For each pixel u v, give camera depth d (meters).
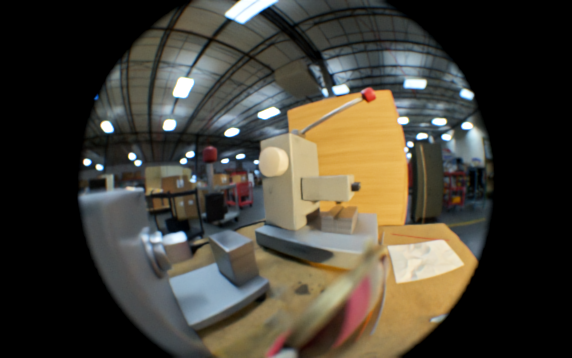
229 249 0.130
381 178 0.400
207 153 0.161
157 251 0.069
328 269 0.197
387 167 0.382
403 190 0.348
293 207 0.275
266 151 0.266
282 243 0.249
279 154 0.248
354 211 0.263
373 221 0.268
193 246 0.233
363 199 0.447
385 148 0.379
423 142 1.357
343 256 0.177
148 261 0.054
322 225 0.261
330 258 0.190
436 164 1.191
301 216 0.296
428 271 0.085
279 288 0.160
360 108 0.411
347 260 0.173
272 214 0.312
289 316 0.104
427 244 0.150
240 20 1.135
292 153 0.270
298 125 0.585
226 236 0.164
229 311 0.090
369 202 0.433
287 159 0.265
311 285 0.162
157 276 0.059
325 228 0.257
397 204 0.364
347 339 0.051
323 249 0.198
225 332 0.065
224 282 0.135
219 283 0.130
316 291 0.147
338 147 0.490
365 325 0.062
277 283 0.173
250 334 0.070
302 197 0.300
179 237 0.103
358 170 0.452
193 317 0.059
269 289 0.158
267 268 0.216
